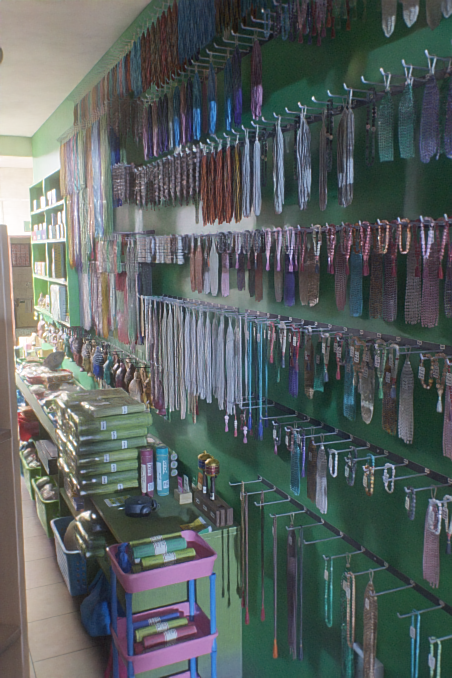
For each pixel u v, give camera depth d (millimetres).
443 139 1429
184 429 3332
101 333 4429
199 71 2862
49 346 7162
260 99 2193
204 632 2559
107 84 3920
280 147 1999
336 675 2140
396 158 1706
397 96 1688
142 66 3171
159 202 3345
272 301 2378
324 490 2034
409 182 1666
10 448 823
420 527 1711
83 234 4455
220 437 2905
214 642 2454
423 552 1707
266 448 2497
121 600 2719
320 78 2005
